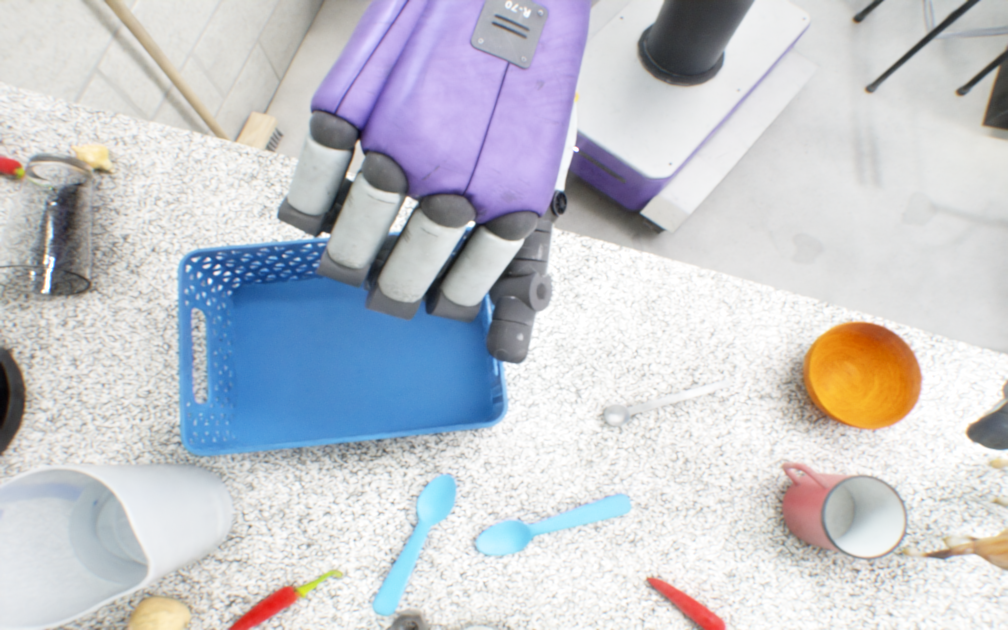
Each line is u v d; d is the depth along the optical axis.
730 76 1.448
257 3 1.455
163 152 0.697
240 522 0.612
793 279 1.636
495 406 0.614
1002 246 1.679
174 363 0.645
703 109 1.425
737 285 0.682
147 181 0.688
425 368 0.645
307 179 0.334
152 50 1.091
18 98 0.707
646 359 0.661
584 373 0.656
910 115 1.761
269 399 0.633
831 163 1.716
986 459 0.648
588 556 0.615
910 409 0.605
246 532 0.610
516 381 0.651
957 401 0.661
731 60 1.458
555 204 0.380
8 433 0.610
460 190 0.319
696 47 1.318
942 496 0.638
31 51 0.927
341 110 0.308
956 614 0.613
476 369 0.647
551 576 0.610
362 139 0.318
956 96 1.780
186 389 0.532
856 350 0.654
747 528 0.626
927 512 0.634
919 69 1.797
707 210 1.672
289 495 0.619
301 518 0.615
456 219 0.327
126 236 0.673
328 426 0.629
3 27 0.884
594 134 1.402
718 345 0.667
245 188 0.690
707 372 0.660
